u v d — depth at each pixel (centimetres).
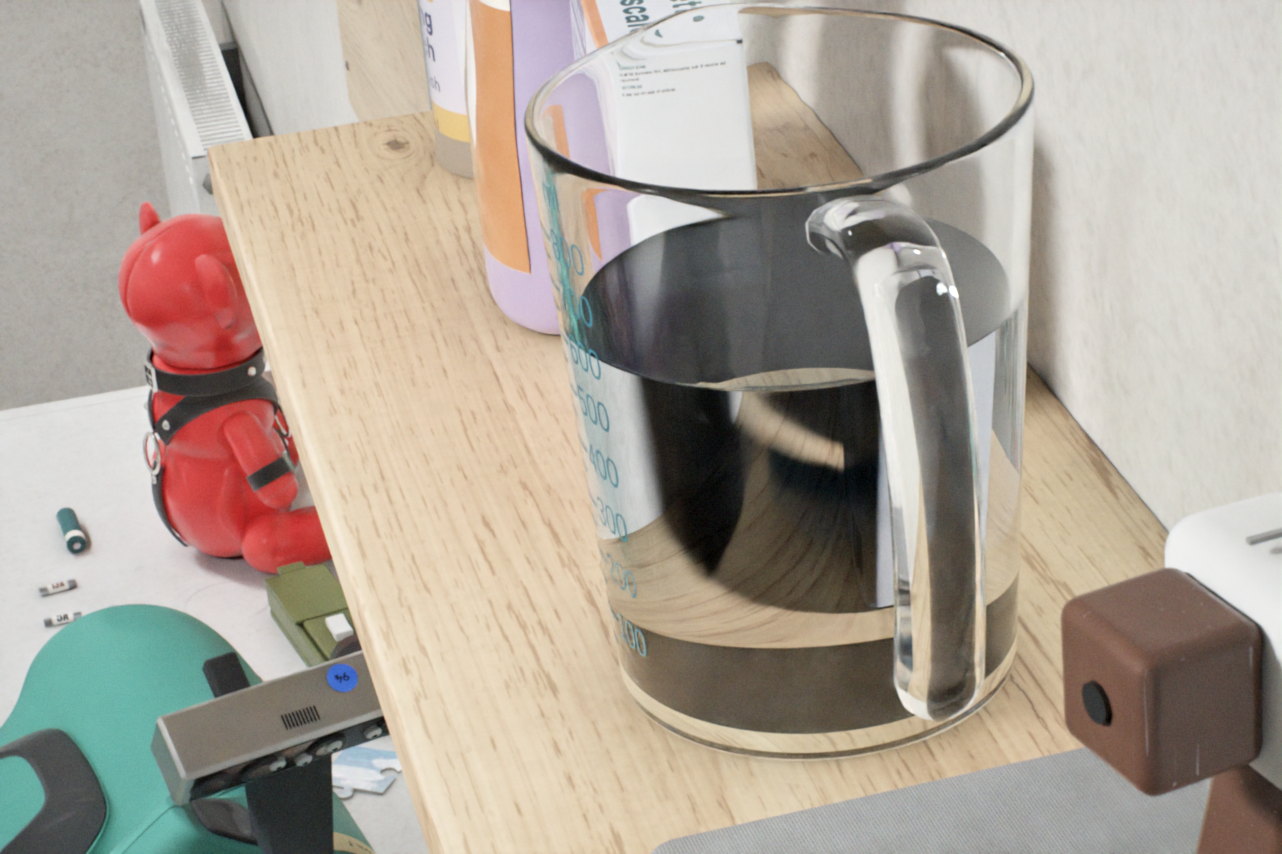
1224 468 79.2
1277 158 72.2
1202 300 78.5
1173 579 32.4
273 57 328.2
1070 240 87.7
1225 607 31.8
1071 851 63.3
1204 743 31.7
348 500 89.2
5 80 401.0
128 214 411.8
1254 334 75.6
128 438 249.5
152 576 229.7
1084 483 86.5
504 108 94.0
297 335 99.0
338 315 100.0
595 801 75.0
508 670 80.5
